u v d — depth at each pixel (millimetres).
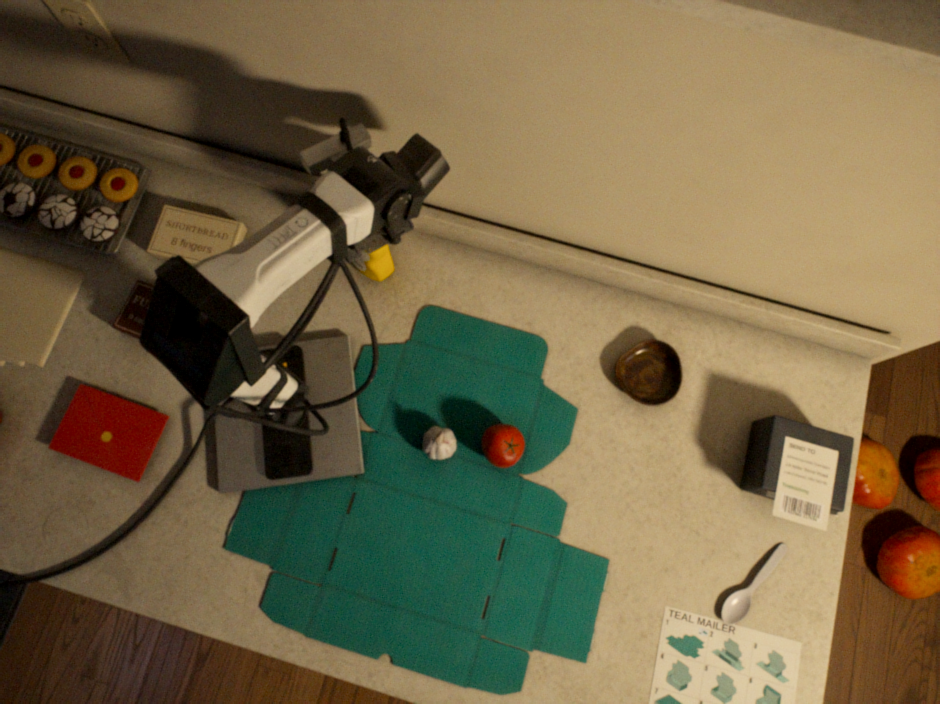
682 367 1065
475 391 1048
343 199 679
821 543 1000
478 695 943
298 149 1018
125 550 985
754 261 937
